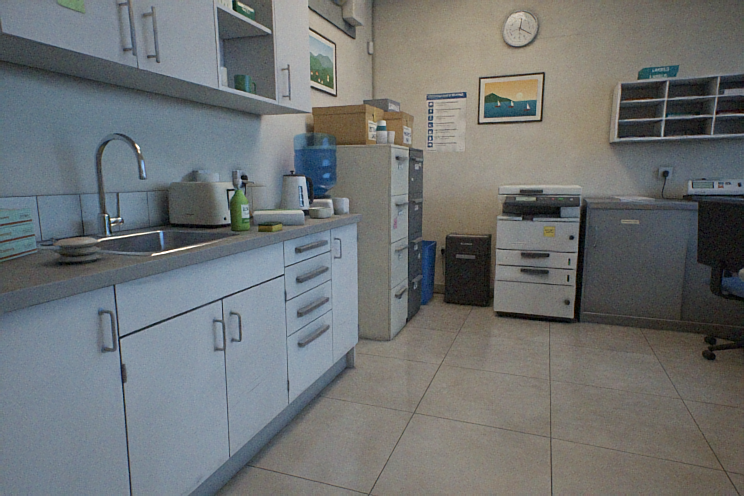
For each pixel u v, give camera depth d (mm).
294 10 2443
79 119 1720
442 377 2657
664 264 3391
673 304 3410
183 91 1972
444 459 1905
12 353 974
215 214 1962
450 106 4226
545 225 3526
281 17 2332
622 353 3016
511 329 3466
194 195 1967
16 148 1530
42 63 1502
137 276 1212
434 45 4198
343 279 2527
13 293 939
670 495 1713
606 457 1927
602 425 2166
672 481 1789
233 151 2542
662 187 3769
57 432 1072
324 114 3200
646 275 3439
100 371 1163
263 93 2338
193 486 1501
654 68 3456
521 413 2265
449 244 4072
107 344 1176
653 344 3175
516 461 1895
